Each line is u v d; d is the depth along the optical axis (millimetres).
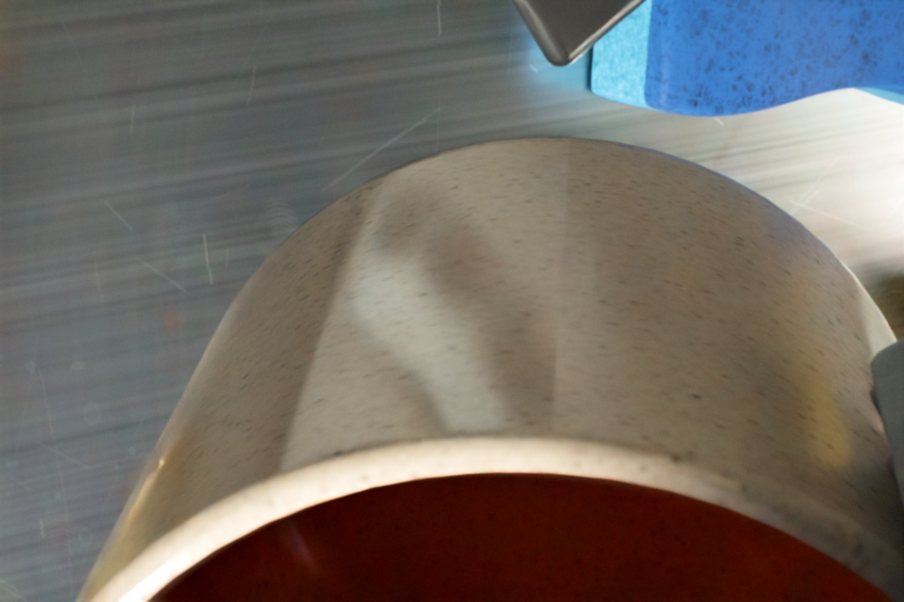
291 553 213
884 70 359
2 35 308
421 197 172
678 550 211
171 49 322
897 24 358
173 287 331
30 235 318
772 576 211
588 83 361
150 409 334
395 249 160
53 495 329
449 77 347
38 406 325
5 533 327
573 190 168
